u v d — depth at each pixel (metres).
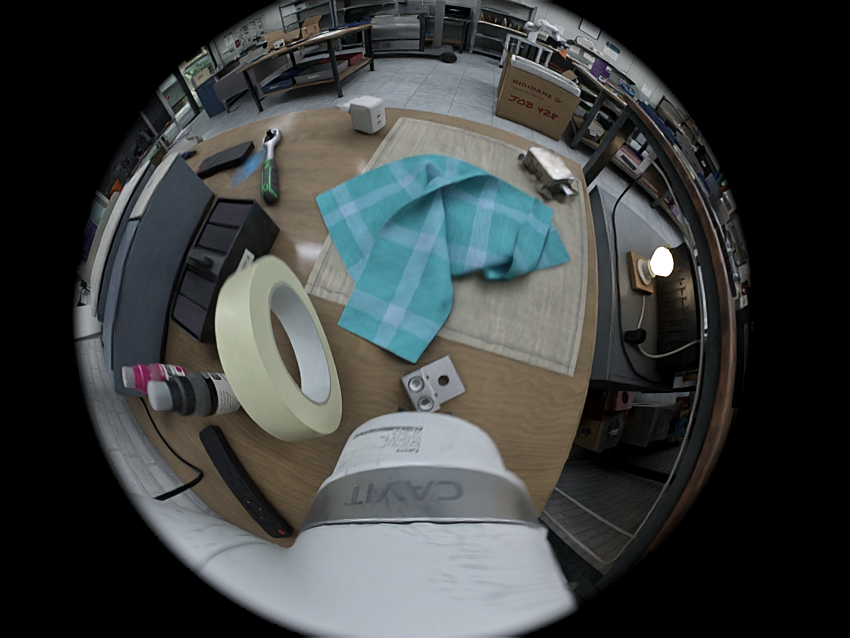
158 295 0.170
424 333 0.194
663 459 0.485
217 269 0.154
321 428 0.120
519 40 0.996
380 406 0.195
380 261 0.210
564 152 1.223
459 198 0.217
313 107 1.285
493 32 1.193
